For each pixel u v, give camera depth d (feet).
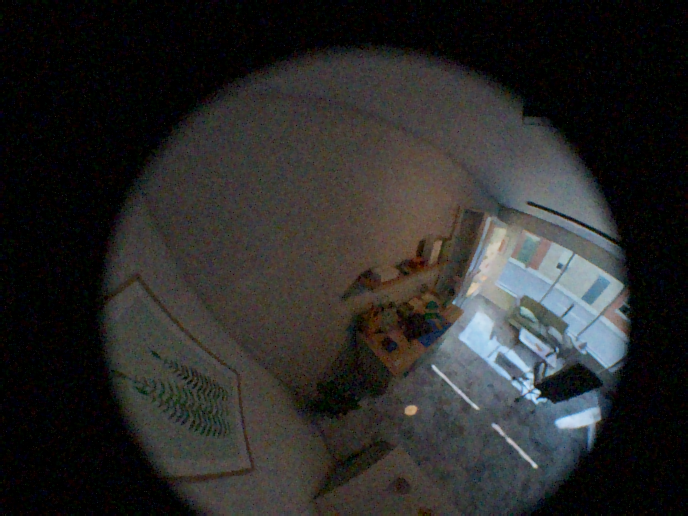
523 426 3.221
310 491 1.372
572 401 2.902
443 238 4.202
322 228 2.166
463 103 0.602
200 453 0.475
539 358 5.591
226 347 1.831
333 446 3.749
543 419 3.051
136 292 0.415
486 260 7.353
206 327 1.461
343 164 1.630
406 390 5.413
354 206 2.218
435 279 6.083
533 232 5.644
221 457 0.633
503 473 2.168
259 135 0.816
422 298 5.633
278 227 1.745
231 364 1.773
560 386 2.415
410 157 2.022
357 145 1.497
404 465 1.715
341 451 3.631
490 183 3.329
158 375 0.476
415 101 0.794
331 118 1.047
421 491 1.311
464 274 4.889
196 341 1.113
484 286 10.489
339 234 2.415
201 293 1.454
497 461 2.589
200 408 0.764
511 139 0.833
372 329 4.136
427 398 5.074
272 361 3.184
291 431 2.471
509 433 3.232
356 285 3.453
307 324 3.236
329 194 1.857
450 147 1.875
